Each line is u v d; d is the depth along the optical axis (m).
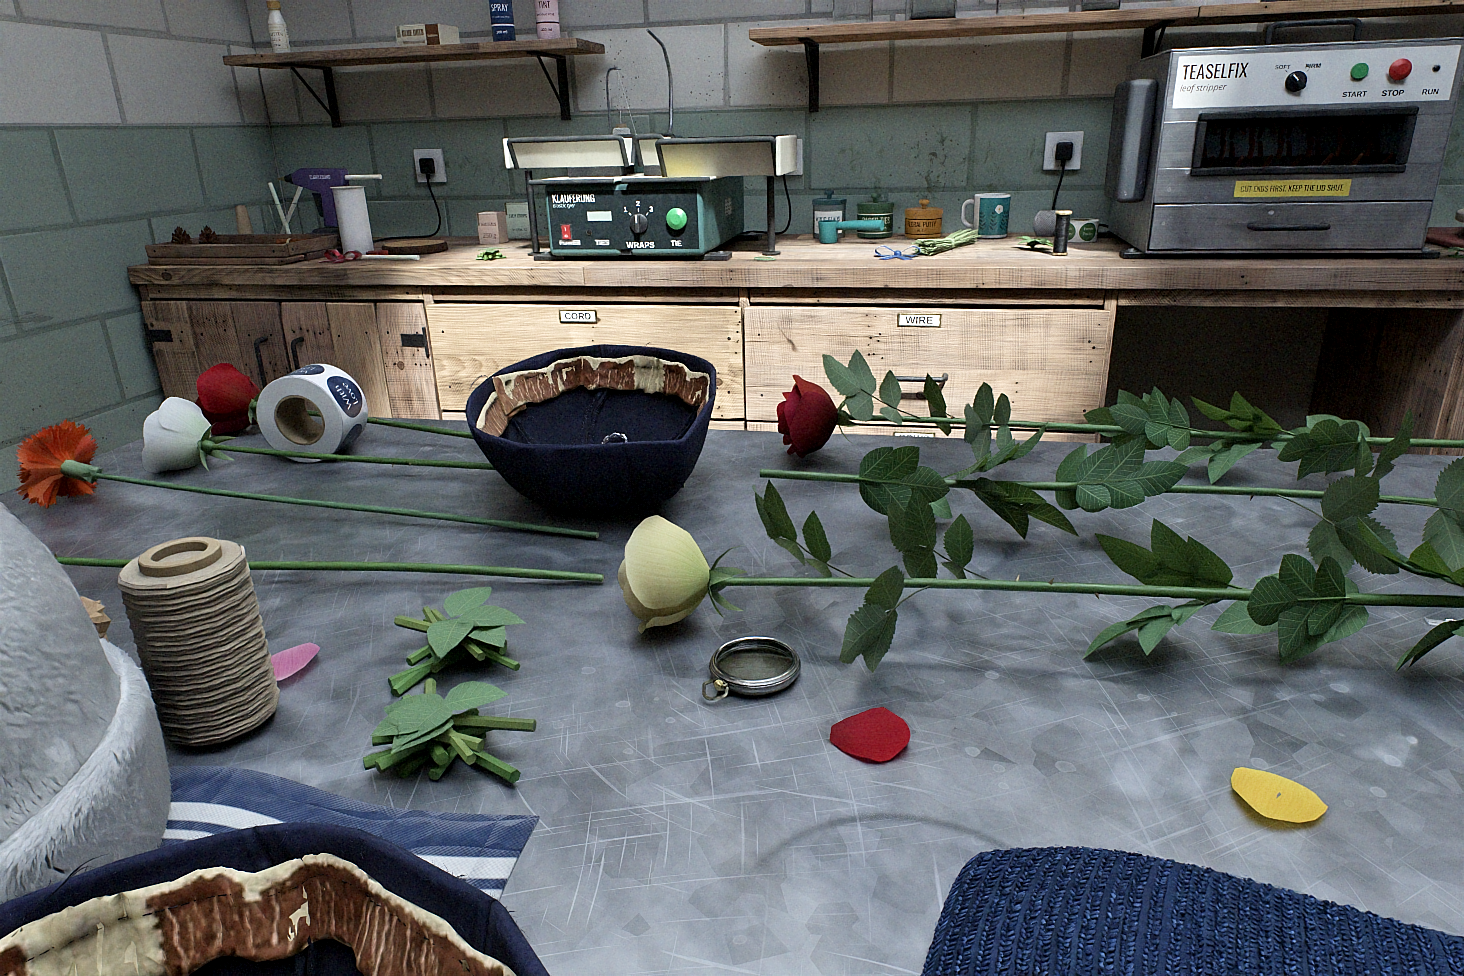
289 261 2.078
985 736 0.416
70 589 0.350
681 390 0.737
